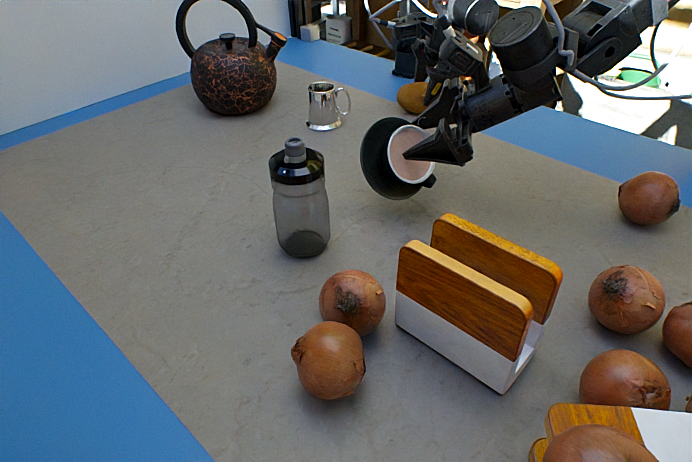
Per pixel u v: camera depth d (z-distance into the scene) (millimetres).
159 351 537
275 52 949
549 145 869
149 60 1099
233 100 936
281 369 516
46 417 480
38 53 933
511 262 465
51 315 583
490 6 782
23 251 675
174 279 625
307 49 1285
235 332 556
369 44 3135
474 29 801
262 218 720
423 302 496
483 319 444
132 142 910
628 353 438
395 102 1019
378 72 1151
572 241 665
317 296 596
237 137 916
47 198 773
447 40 580
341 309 502
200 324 566
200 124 961
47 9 913
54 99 989
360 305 501
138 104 1040
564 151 851
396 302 530
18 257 666
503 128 922
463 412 473
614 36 546
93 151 887
